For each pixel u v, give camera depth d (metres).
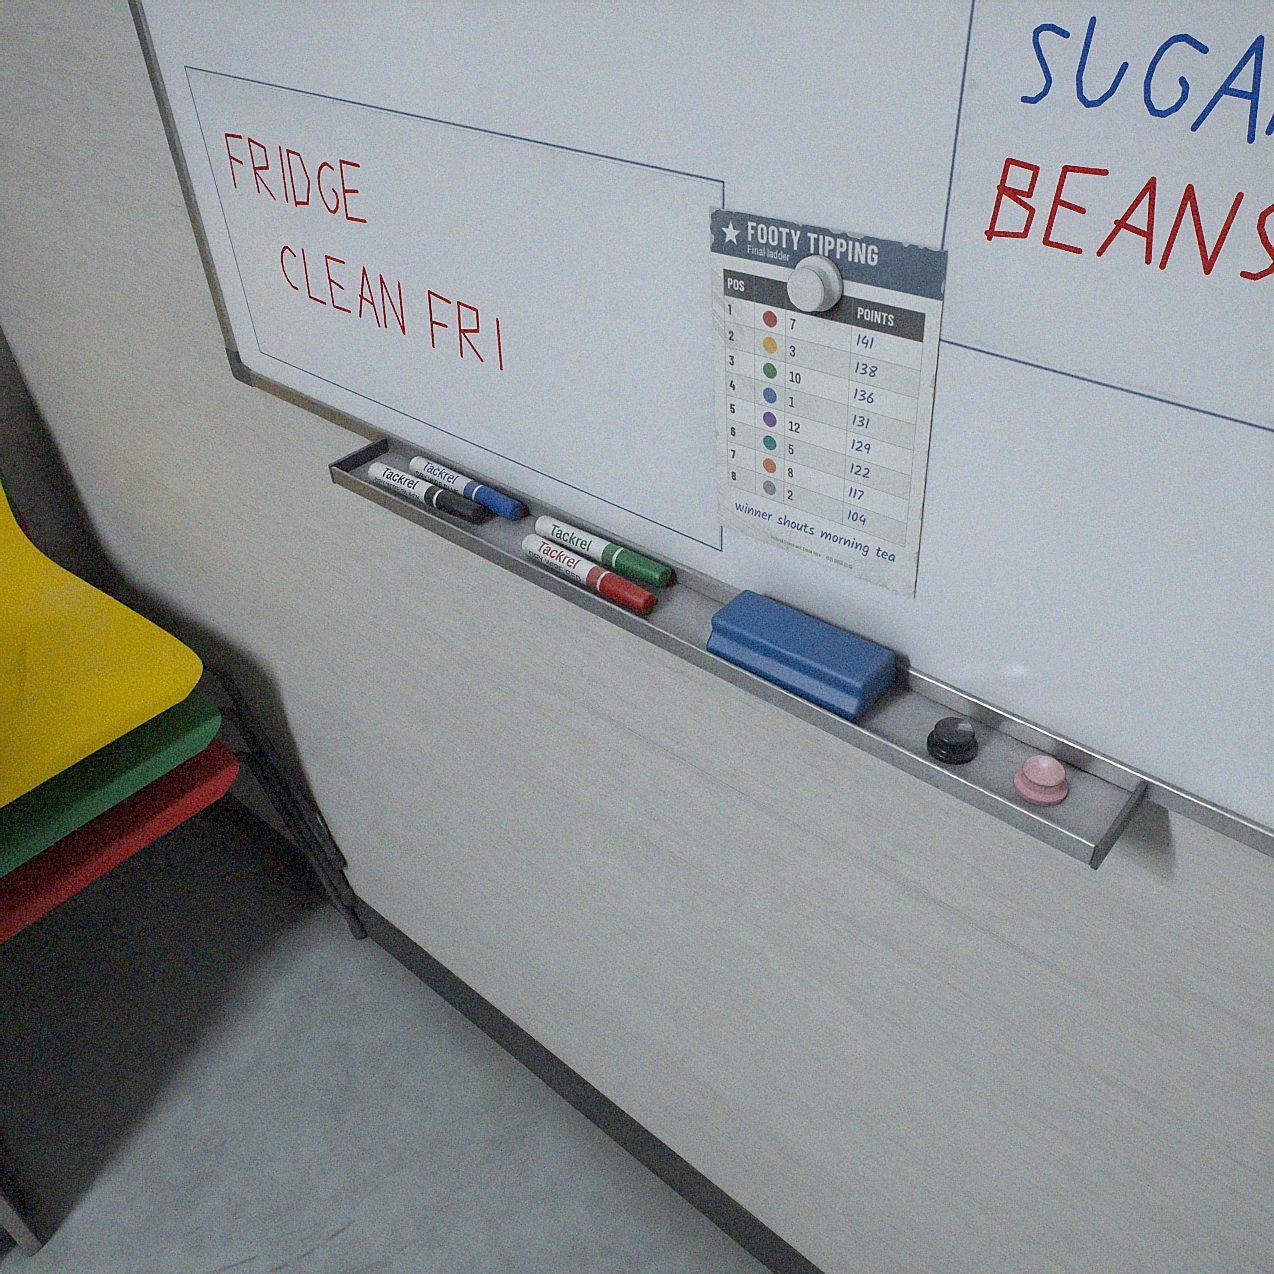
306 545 1.242
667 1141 1.411
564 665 1.012
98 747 1.308
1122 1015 0.763
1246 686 0.569
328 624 1.309
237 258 1.011
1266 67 0.434
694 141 0.626
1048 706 0.659
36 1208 1.491
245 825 1.961
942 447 0.618
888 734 0.691
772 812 0.914
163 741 1.407
